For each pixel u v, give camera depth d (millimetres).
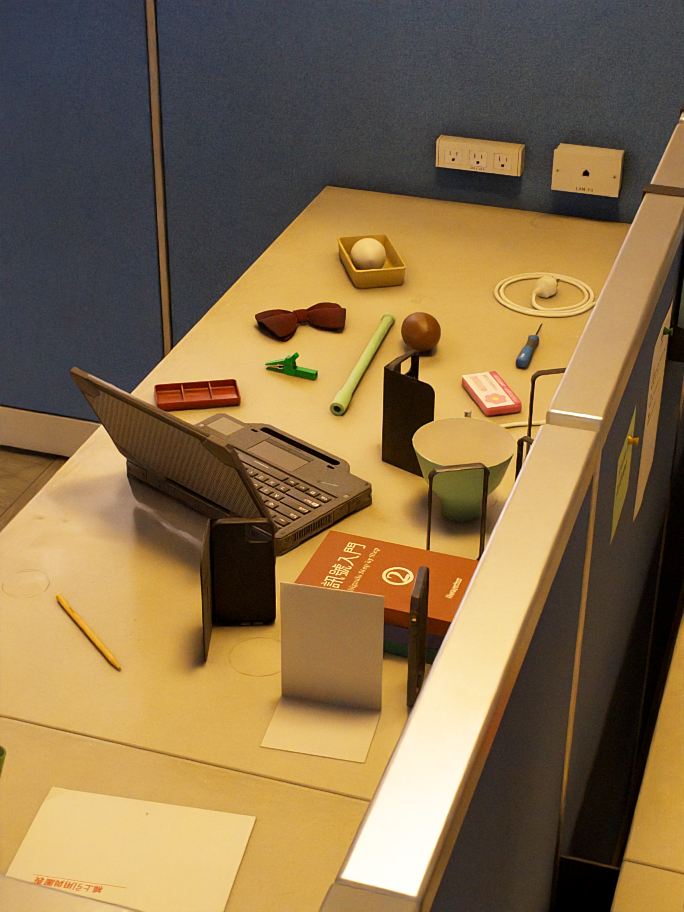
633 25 2735
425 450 2036
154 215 3211
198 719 1691
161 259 3252
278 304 2589
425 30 2853
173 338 3339
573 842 1691
